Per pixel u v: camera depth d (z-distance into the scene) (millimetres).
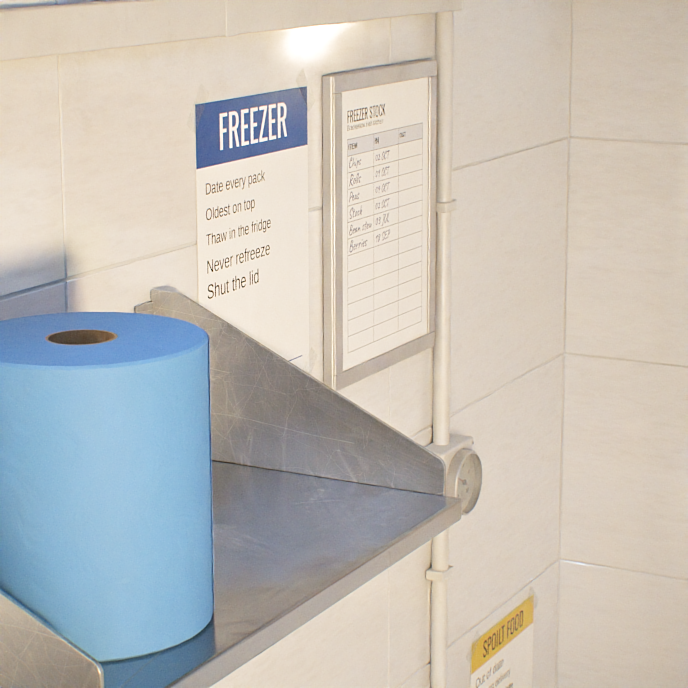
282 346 1895
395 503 1549
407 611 2229
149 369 1196
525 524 2539
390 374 2125
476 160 2277
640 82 2474
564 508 2647
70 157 1552
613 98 2497
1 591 1169
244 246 1809
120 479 1200
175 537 1233
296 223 1895
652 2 2445
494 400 2400
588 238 2552
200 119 1718
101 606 1213
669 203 2486
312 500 1559
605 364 2575
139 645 1228
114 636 1220
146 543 1217
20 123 1488
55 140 1531
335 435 1607
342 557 1420
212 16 1678
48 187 1529
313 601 1345
